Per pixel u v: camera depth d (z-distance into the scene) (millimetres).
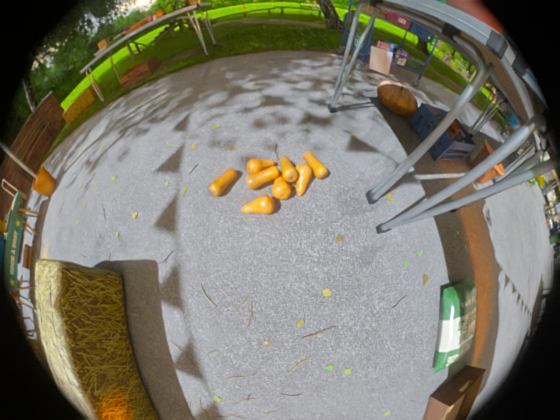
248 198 652
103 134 936
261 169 653
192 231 599
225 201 648
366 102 944
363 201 645
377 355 397
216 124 827
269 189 667
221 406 311
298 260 560
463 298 356
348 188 669
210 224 610
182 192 666
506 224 553
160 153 766
